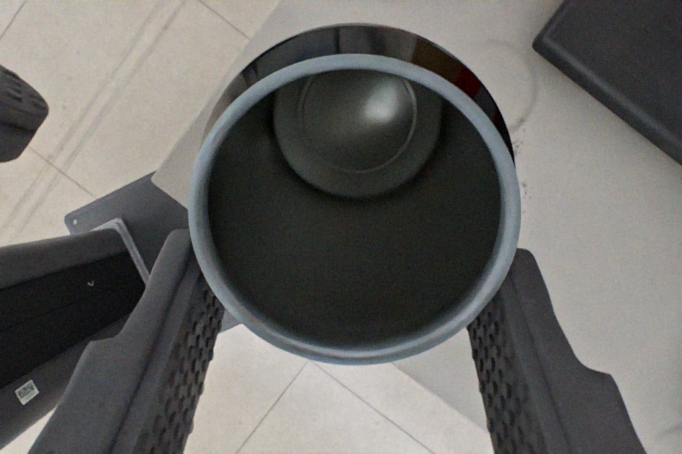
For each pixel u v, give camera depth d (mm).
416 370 386
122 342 81
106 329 830
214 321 106
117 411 71
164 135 1275
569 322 379
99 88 1269
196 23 1249
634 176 369
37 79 1272
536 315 89
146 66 1262
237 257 112
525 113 367
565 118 367
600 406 74
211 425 1335
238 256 113
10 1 1258
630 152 368
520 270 98
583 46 333
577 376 78
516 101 367
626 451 69
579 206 372
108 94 1270
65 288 774
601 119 366
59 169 1289
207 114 374
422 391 1310
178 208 1042
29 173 1293
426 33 365
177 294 91
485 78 366
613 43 333
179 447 87
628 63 334
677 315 376
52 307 726
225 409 1330
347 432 1325
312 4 365
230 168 124
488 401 95
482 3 362
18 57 1269
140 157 1281
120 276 954
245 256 116
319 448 1331
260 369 1318
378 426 1322
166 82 1263
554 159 369
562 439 71
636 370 381
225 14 1246
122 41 1258
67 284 784
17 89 84
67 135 1282
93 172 1288
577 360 82
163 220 1045
